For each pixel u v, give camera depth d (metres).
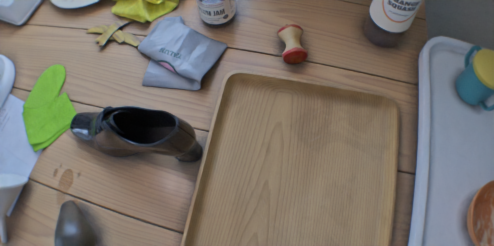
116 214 0.477
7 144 0.538
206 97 0.546
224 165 0.492
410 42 0.566
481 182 0.437
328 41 0.575
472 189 0.434
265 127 0.512
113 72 0.580
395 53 0.558
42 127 0.537
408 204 0.454
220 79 0.557
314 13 0.602
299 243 0.440
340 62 0.556
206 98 0.545
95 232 0.467
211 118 0.530
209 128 0.524
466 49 0.523
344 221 0.447
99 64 0.590
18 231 0.471
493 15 0.723
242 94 0.537
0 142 0.541
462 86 0.478
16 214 0.484
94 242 0.432
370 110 0.511
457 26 0.816
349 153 0.486
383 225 0.432
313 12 0.603
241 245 0.445
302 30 0.548
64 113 0.549
